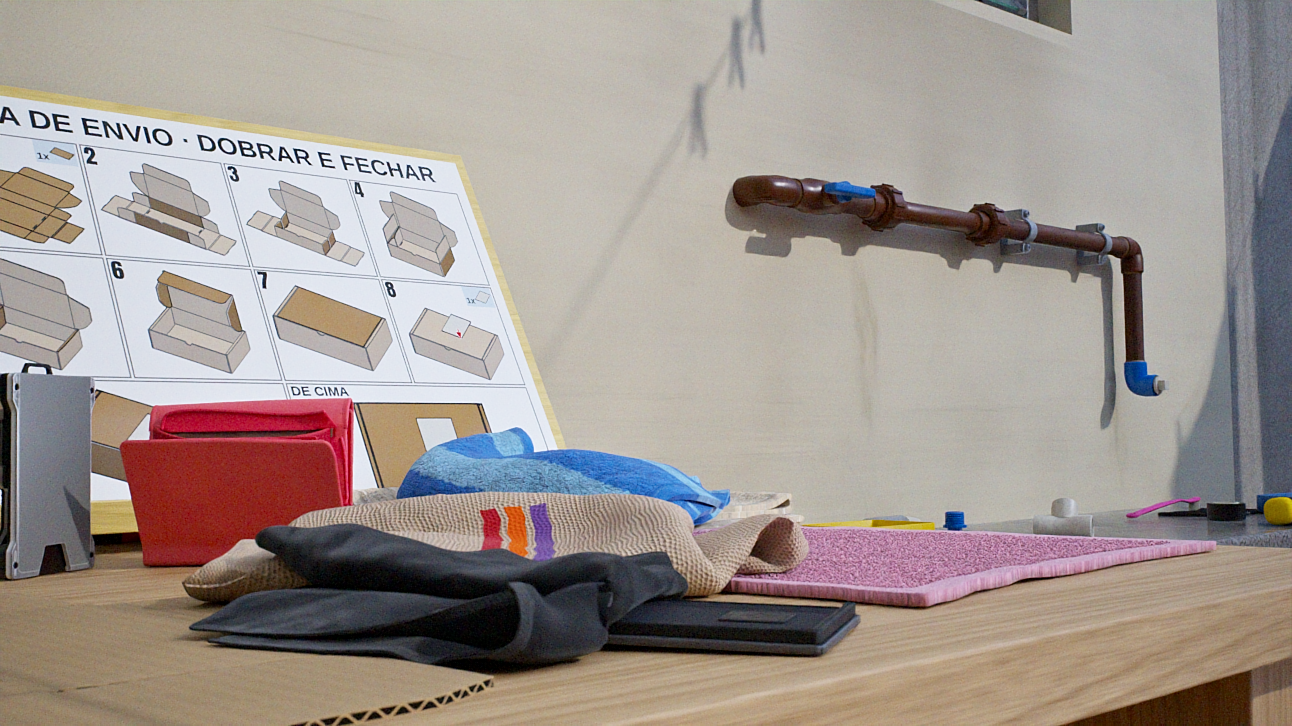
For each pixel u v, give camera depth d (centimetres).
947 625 45.0
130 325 87.9
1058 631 43.3
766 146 151.5
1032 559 61.4
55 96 93.7
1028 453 184.5
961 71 178.0
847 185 147.1
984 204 173.5
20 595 55.4
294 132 105.9
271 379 92.5
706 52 145.7
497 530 59.3
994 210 172.5
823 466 155.5
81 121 93.8
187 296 91.8
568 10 132.9
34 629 45.0
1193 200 221.0
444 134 122.4
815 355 155.5
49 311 84.8
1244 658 51.8
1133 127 208.6
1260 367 235.2
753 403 148.1
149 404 85.8
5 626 45.9
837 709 35.6
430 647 38.3
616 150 136.3
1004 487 180.2
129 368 86.2
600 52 135.5
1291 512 159.4
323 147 106.9
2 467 65.2
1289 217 246.5
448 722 30.7
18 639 42.7
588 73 134.3
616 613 40.1
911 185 169.4
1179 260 216.8
